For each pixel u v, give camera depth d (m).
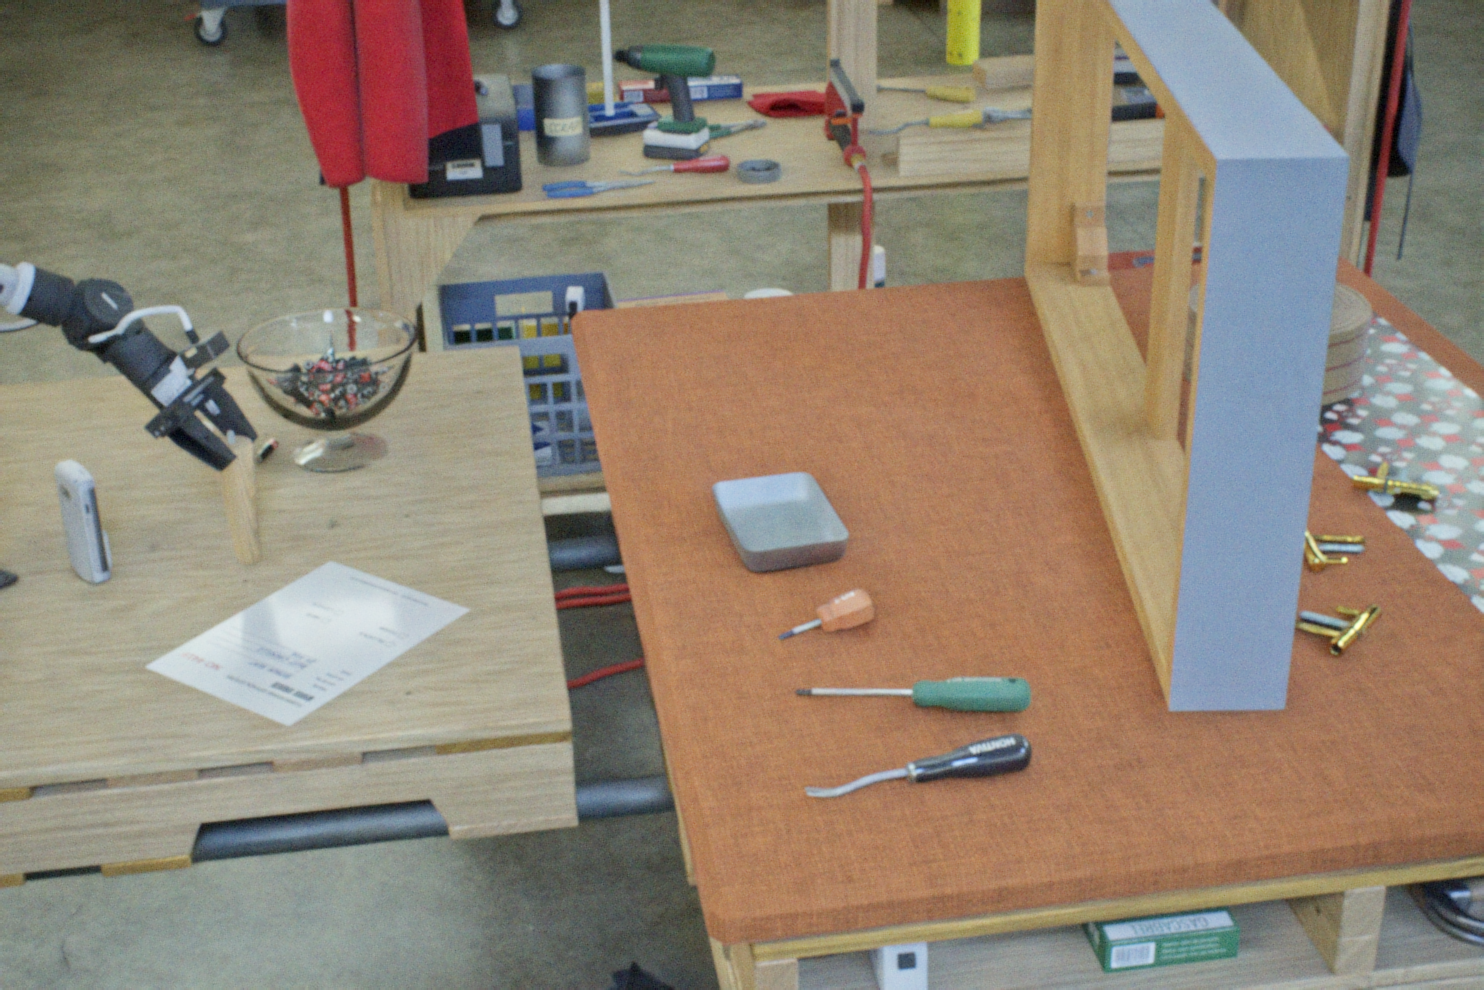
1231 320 1.590
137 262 5.497
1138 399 2.297
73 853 2.024
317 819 2.127
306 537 2.406
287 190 6.052
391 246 3.460
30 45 7.774
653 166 3.633
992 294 2.677
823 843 1.592
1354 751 1.693
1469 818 1.613
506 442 2.639
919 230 5.607
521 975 2.800
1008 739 1.664
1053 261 2.705
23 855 2.016
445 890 2.975
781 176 3.553
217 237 5.673
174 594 2.286
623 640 3.619
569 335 3.612
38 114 6.876
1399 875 1.625
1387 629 1.873
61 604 2.270
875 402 2.366
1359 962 1.660
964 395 2.379
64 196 6.042
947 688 1.749
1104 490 2.091
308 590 2.286
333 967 2.823
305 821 2.124
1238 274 1.573
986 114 3.840
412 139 3.212
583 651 3.587
